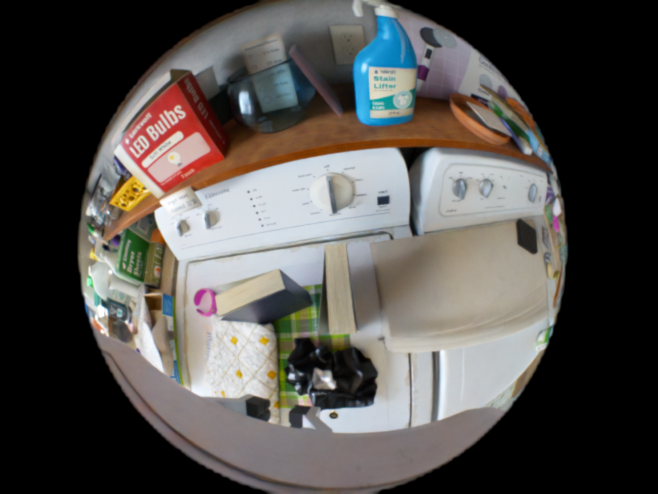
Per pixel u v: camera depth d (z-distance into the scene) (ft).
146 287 1.551
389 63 0.547
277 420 1.001
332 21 0.634
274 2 0.334
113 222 1.224
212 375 1.160
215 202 1.292
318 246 1.513
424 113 0.924
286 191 1.270
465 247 1.263
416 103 0.974
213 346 1.281
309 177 1.209
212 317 1.287
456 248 1.275
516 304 0.984
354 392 1.015
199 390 1.180
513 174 1.006
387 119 0.850
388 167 1.158
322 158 1.125
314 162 1.142
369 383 1.058
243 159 0.962
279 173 1.182
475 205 1.257
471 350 1.016
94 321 0.884
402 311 1.178
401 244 1.369
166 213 1.311
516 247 1.149
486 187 1.099
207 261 1.630
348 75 1.114
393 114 0.820
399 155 1.099
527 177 0.974
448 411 0.856
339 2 0.412
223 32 0.529
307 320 1.317
